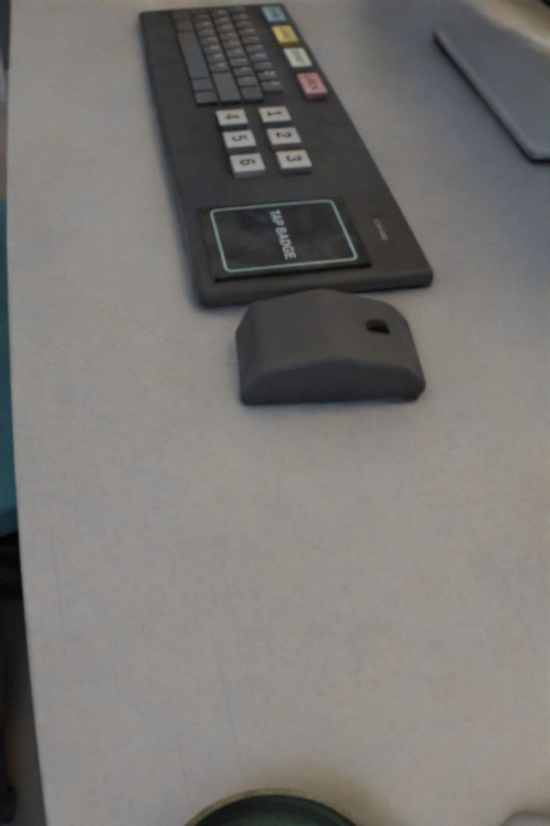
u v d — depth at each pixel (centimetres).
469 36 77.0
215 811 27.4
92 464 43.6
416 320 51.5
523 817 30.4
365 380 45.6
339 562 40.2
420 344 50.1
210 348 49.3
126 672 36.2
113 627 37.6
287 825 28.8
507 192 61.4
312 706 35.4
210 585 39.2
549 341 50.8
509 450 45.0
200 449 44.4
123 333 50.0
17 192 59.5
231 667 36.5
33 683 35.6
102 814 32.0
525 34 78.5
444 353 49.7
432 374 48.5
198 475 43.3
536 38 78.1
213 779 33.2
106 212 58.0
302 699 35.6
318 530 41.4
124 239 56.0
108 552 40.1
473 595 39.2
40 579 39.0
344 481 43.4
